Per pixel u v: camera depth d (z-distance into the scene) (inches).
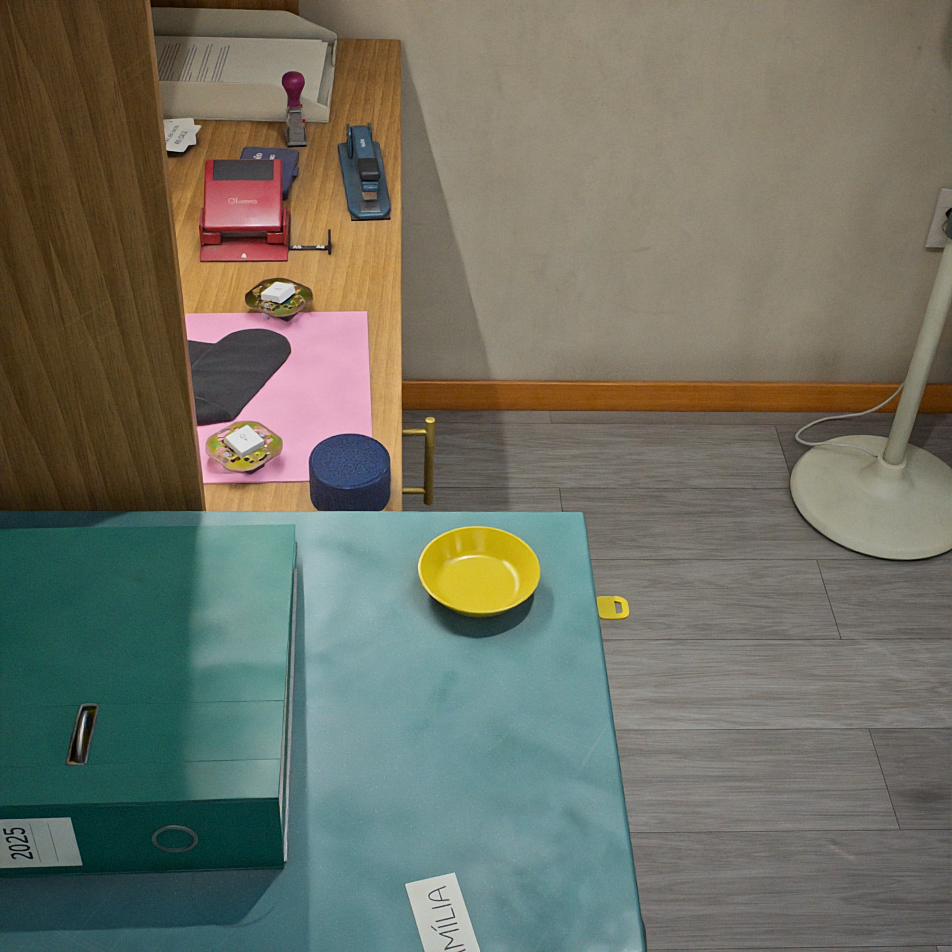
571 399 112.30
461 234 102.63
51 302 39.87
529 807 36.16
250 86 81.52
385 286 70.79
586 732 38.02
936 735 90.07
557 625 40.87
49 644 37.03
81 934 33.04
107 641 37.20
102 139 36.68
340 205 76.36
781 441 111.30
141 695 35.42
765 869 82.24
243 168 72.48
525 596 40.59
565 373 111.19
